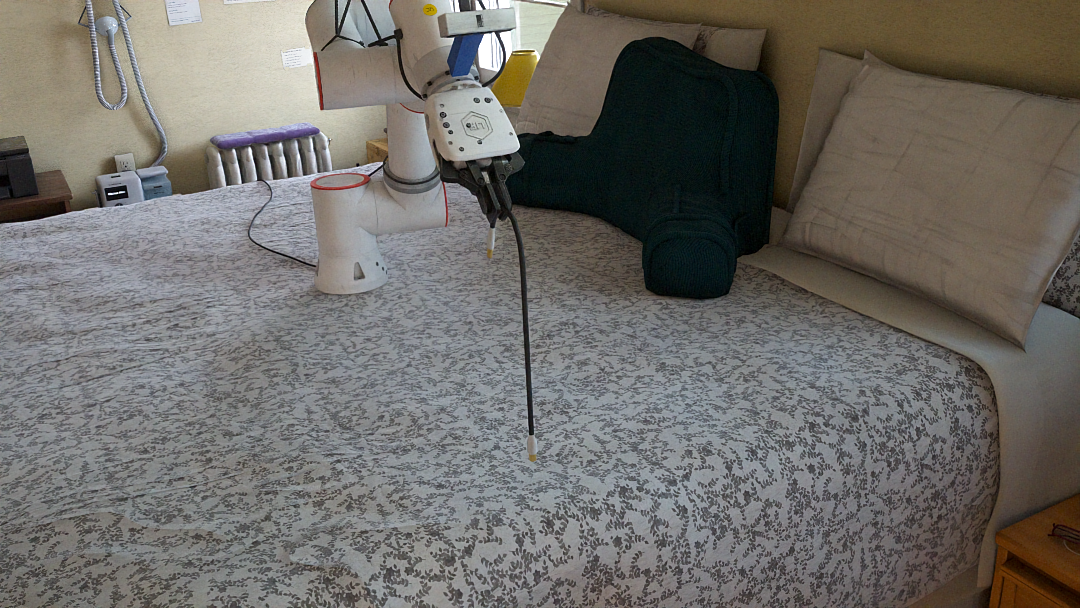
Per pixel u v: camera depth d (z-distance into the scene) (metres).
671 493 1.376
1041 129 1.722
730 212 2.071
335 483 1.392
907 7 2.216
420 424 1.537
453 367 1.727
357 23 1.717
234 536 1.286
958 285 1.771
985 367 1.635
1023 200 1.711
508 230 2.420
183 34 4.059
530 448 1.327
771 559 1.439
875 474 1.522
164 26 4.015
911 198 1.871
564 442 1.476
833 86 2.328
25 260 2.319
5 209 3.516
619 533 1.325
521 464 1.426
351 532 1.285
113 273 2.235
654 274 1.953
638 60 2.374
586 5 3.358
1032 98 1.773
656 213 2.043
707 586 1.388
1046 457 1.693
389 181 2.001
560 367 1.714
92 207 4.090
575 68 2.884
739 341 1.771
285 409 1.599
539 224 2.438
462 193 2.704
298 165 4.227
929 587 1.636
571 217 2.478
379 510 1.333
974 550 1.693
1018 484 1.682
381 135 4.592
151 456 1.485
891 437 1.537
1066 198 1.678
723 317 1.875
